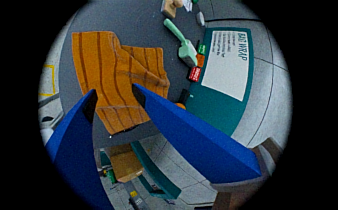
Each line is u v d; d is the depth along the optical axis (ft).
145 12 0.197
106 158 2.377
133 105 0.579
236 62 0.619
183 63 0.923
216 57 0.918
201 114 1.212
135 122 0.745
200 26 0.718
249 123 0.526
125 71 0.409
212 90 1.065
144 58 0.497
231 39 0.526
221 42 0.731
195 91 1.327
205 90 1.170
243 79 0.576
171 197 0.350
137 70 0.432
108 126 0.483
